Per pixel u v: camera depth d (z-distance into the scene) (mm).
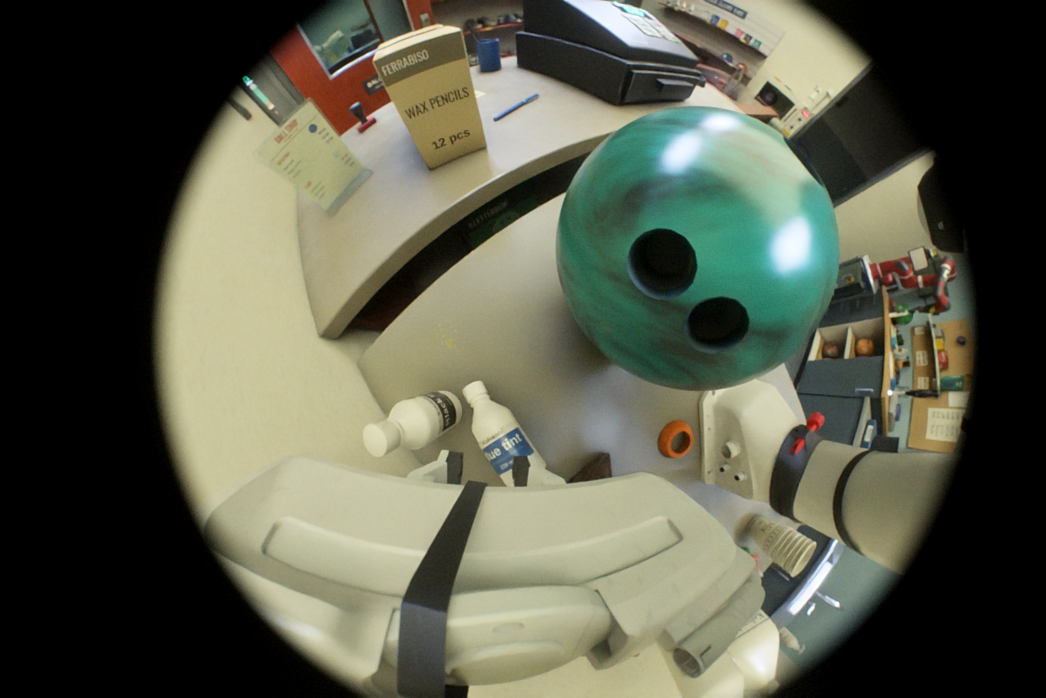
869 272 664
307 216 185
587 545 51
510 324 249
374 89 480
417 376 228
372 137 219
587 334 135
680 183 54
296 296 157
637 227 67
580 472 229
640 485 89
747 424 193
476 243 520
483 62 245
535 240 267
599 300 96
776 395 199
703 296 63
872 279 665
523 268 260
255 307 86
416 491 56
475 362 239
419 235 211
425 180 213
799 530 470
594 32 150
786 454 143
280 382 96
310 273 177
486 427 184
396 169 212
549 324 253
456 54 86
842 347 1115
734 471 202
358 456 144
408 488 56
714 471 238
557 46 201
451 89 123
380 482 52
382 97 566
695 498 239
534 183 458
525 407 238
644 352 95
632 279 77
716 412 245
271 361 93
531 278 259
